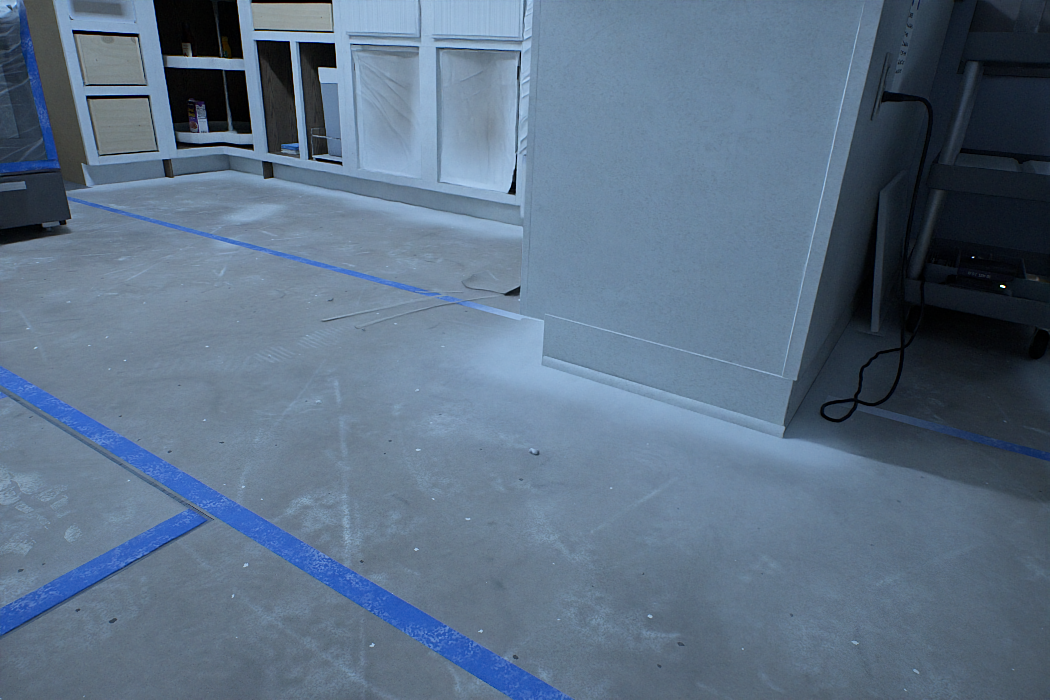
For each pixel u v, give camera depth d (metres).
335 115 3.169
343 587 0.858
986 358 1.673
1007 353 1.710
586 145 1.308
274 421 1.232
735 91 1.128
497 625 0.813
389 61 2.836
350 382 1.391
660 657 0.780
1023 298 1.706
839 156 1.068
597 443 1.213
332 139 3.234
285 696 0.710
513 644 0.787
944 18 2.028
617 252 1.344
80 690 0.706
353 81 2.937
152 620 0.796
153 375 1.380
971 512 1.071
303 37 3.005
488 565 0.908
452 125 2.771
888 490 1.117
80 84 2.933
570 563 0.919
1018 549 0.991
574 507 1.035
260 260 2.158
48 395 1.282
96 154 3.057
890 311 1.967
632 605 0.853
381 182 3.117
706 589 0.885
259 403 1.292
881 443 1.260
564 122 1.318
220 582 0.857
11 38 2.063
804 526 1.018
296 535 0.946
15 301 1.727
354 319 1.720
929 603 0.880
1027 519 1.060
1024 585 0.920
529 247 1.458
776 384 1.246
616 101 1.247
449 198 2.927
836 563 0.944
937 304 1.696
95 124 3.023
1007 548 0.992
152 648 0.759
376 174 3.025
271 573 0.876
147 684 0.716
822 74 1.051
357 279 2.023
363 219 2.753
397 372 1.445
